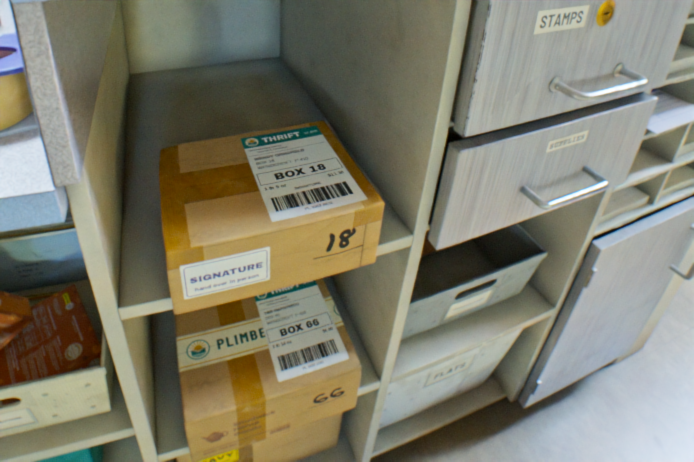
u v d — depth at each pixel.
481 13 0.362
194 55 0.891
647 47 0.446
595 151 0.485
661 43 0.453
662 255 0.688
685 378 0.851
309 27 0.743
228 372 0.494
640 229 0.623
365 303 0.602
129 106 0.737
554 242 0.661
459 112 0.401
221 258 0.361
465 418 0.817
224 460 0.619
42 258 0.629
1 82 0.342
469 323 0.647
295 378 0.487
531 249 0.672
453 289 0.593
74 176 0.293
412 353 0.606
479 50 0.368
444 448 0.768
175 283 0.356
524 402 0.749
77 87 0.330
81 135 0.324
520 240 0.695
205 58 0.900
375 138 0.537
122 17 0.815
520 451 0.753
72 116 0.301
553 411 0.816
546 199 0.487
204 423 0.447
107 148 0.448
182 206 0.394
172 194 0.409
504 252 0.727
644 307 0.759
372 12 0.518
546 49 0.392
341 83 0.629
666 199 0.663
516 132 0.434
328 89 0.682
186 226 0.370
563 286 0.645
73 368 0.491
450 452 0.761
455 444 0.773
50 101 0.270
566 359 0.721
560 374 0.742
